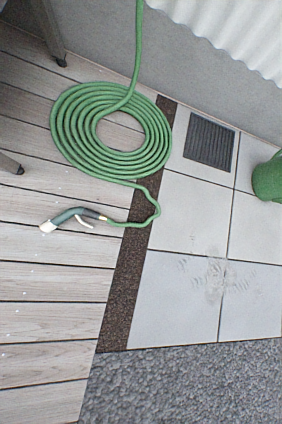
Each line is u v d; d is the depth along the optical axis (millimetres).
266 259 578
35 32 397
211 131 564
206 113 565
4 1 223
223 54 375
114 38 381
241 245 547
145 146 451
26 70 386
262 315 540
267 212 610
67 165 399
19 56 384
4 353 310
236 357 486
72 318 355
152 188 465
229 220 544
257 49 359
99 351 369
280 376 534
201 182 524
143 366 394
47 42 357
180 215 482
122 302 399
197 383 435
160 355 411
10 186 357
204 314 468
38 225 358
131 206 437
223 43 358
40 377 324
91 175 395
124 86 449
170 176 487
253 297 536
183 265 465
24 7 350
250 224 573
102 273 387
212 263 499
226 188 557
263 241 584
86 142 395
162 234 455
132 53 407
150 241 440
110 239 403
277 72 401
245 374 490
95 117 410
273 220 616
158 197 465
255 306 534
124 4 318
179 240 470
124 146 447
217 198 538
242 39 343
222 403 452
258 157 633
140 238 435
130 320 400
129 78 479
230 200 556
